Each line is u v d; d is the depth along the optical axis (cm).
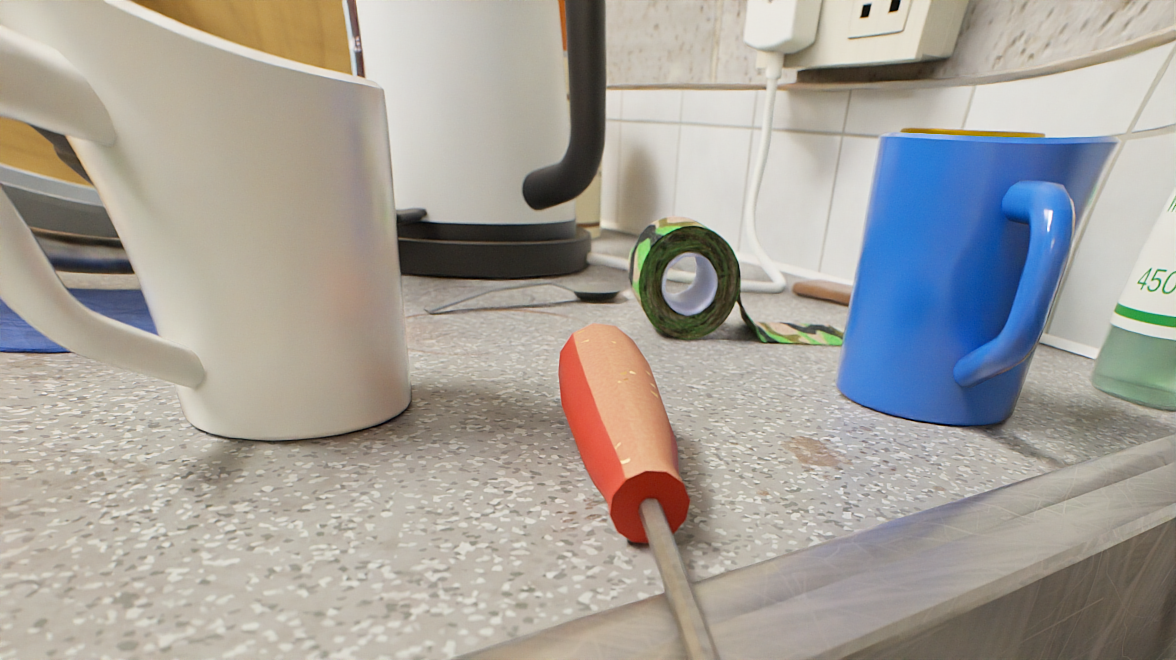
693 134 62.5
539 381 29.7
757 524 20.1
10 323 31.0
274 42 100.3
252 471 20.8
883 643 15.7
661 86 63.7
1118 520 21.5
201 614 14.9
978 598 17.5
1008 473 24.7
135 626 14.4
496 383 29.0
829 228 54.2
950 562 18.5
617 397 19.5
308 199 19.2
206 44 16.9
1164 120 36.8
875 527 19.6
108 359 18.9
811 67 48.3
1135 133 37.6
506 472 21.9
